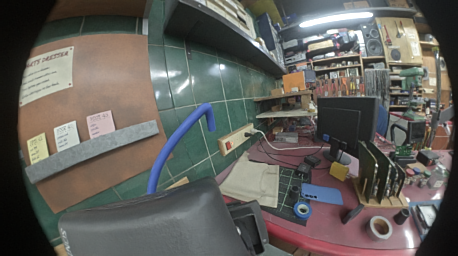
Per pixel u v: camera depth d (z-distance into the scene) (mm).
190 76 383
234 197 342
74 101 88
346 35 778
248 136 640
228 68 568
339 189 244
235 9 348
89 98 123
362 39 650
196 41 384
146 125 238
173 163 341
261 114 887
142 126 229
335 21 790
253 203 109
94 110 138
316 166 401
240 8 404
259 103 913
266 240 90
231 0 314
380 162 135
